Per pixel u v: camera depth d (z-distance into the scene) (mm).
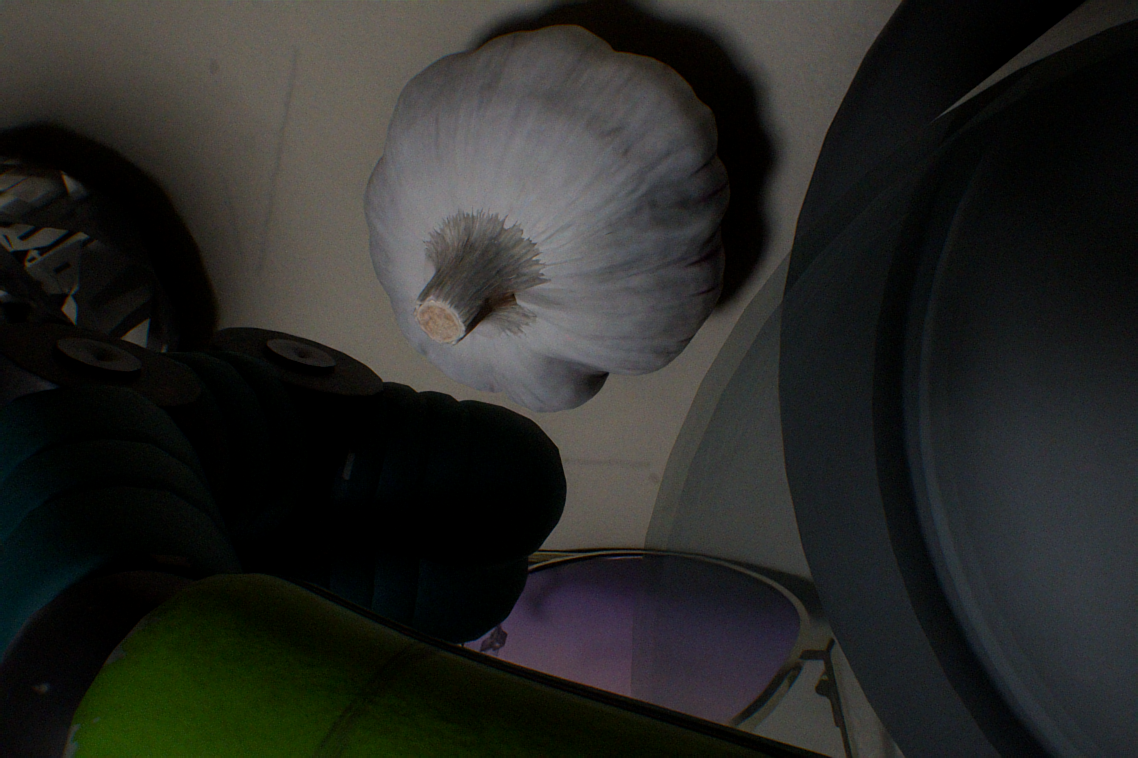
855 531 370
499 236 365
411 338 389
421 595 196
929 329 363
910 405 368
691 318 379
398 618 197
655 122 369
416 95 380
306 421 172
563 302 368
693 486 422
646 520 428
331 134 422
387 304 431
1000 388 362
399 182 375
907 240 352
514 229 365
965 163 351
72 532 134
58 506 137
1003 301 357
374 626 122
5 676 125
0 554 137
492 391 391
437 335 362
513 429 181
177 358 168
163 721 117
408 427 177
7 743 124
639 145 367
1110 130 342
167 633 120
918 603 372
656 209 368
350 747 114
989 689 379
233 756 115
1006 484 367
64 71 438
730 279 405
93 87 437
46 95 441
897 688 377
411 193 373
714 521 423
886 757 428
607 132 365
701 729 116
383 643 120
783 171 395
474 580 197
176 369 164
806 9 383
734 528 422
